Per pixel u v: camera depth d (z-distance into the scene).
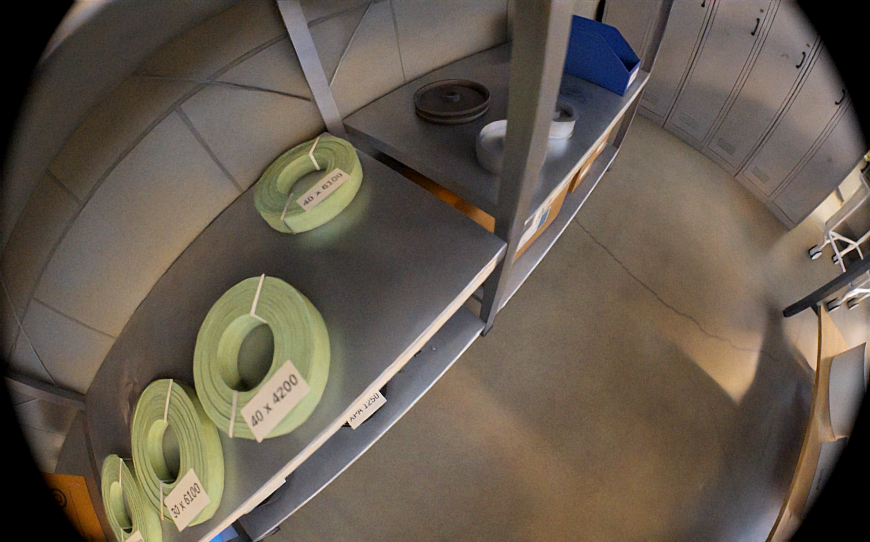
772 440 0.407
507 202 0.323
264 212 0.378
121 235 0.300
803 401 0.408
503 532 0.519
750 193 0.983
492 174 0.418
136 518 0.141
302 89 0.454
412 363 0.655
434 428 0.692
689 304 0.760
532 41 0.153
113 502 0.143
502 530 0.522
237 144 0.421
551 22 0.123
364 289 0.341
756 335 0.634
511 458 0.628
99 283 0.283
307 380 0.253
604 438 0.613
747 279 0.753
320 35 0.397
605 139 0.902
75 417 0.229
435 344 0.674
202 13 0.122
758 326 0.647
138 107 0.226
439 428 0.690
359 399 0.280
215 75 0.306
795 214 0.733
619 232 0.937
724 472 0.436
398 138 0.488
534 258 0.763
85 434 0.217
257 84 0.377
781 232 0.827
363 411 0.579
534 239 0.783
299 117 0.492
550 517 0.522
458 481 0.610
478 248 0.355
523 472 0.603
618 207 0.995
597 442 0.611
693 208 0.962
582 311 0.810
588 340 0.763
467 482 0.607
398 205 0.403
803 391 0.430
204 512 0.178
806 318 0.572
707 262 0.826
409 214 0.393
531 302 0.845
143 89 0.216
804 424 0.355
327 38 0.412
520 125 0.225
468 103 0.496
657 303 0.784
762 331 0.632
